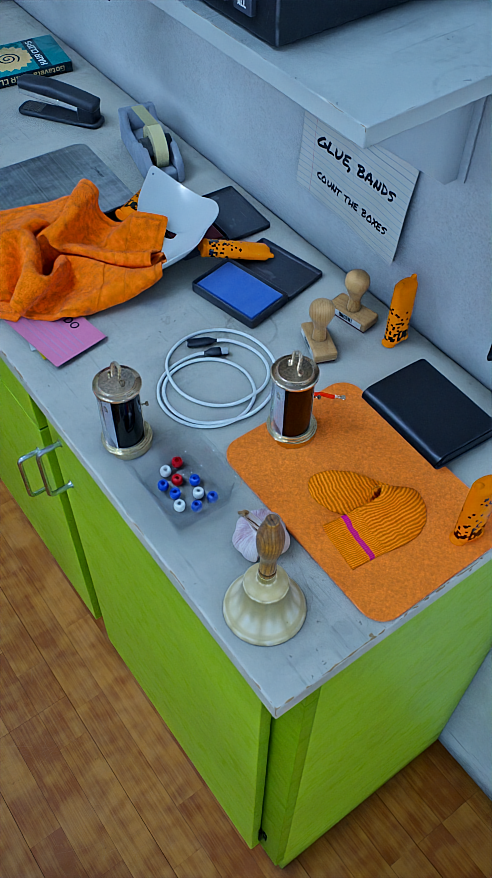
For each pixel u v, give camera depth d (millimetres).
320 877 1462
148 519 866
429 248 960
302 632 788
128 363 1007
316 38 656
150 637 1227
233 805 1329
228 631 788
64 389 980
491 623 1132
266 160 1154
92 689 1672
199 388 983
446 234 926
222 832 1506
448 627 972
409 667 986
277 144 1114
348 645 780
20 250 1055
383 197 972
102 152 1292
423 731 1421
